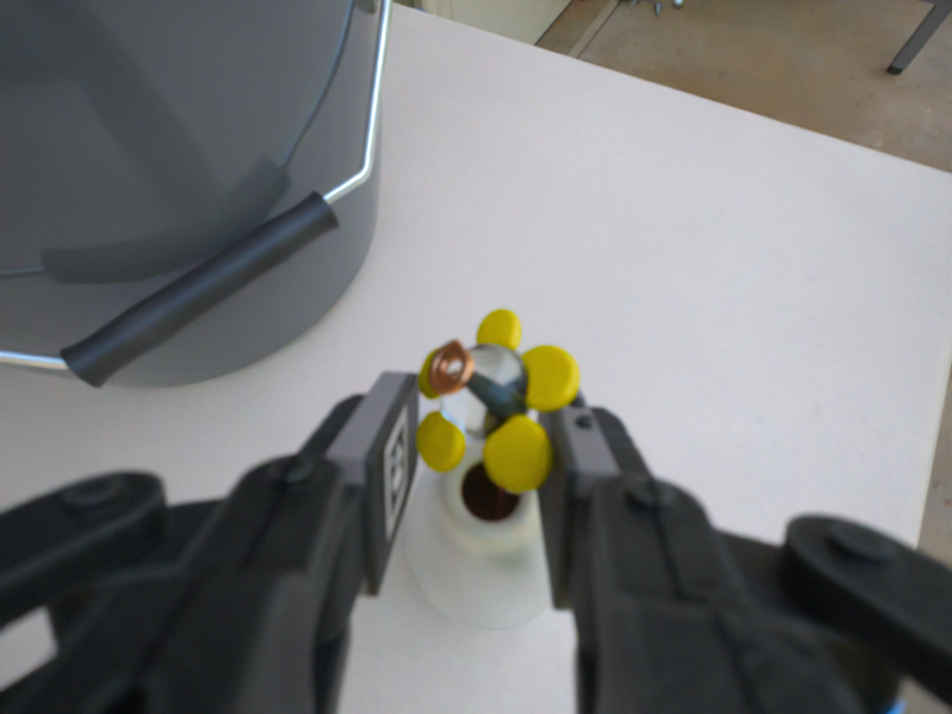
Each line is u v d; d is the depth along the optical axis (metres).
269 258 0.151
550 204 0.291
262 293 0.189
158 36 0.100
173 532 0.054
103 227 0.123
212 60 0.112
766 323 0.248
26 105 0.093
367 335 0.255
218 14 0.107
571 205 0.289
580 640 0.058
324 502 0.052
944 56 1.446
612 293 0.260
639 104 0.327
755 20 1.568
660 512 0.051
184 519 0.056
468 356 0.079
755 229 0.275
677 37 1.547
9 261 0.119
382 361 0.248
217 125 0.123
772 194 0.286
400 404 0.080
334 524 0.050
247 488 0.054
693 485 0.213
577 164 0.304
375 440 0.067
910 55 1.366
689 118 0.318
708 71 1.466
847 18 1.550
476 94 0.339
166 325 0.142
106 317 0.153
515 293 0.263
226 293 0.149
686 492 0.056
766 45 1.508
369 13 0.165
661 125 0.317
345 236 0.215
